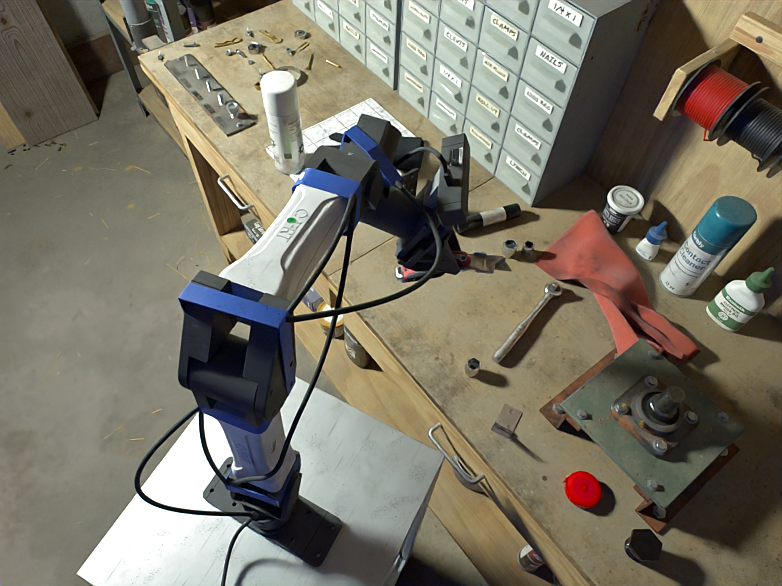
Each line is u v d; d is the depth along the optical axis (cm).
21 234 223.6
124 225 227.0
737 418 93.0
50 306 206.4
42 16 226.9
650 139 105.5
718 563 81.4
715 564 81.3
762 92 76.1
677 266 101.3
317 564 79.7
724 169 97.0
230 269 51.7
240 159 122.3
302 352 198.3
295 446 89.5
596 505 85.2
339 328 168.4
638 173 111.4
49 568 161.0
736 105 77.9
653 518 83.9
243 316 47.5
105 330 201.6
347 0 135.9
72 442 180.1
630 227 114.1
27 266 215.6
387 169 69.2
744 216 89.7
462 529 144.8
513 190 118.5
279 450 68.4
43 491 172.1
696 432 85.3
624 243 111.9
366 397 163.3
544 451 89.4
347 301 104.7
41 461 176.8
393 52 129.5
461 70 114.0
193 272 215.5
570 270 107.3
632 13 88.2
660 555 81.8
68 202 232.8
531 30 93.7
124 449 179.2
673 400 79.5
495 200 117.3
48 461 176.8
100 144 250.9
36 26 227.5
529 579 139.0
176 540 82.0
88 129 255.7
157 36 148.6
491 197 117.7
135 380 191.6
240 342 53.9
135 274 214.5
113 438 181.0
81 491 172.2
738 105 78.5
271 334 48.7
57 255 218.5
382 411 161.2
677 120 99.3
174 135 237.6
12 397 187.7
